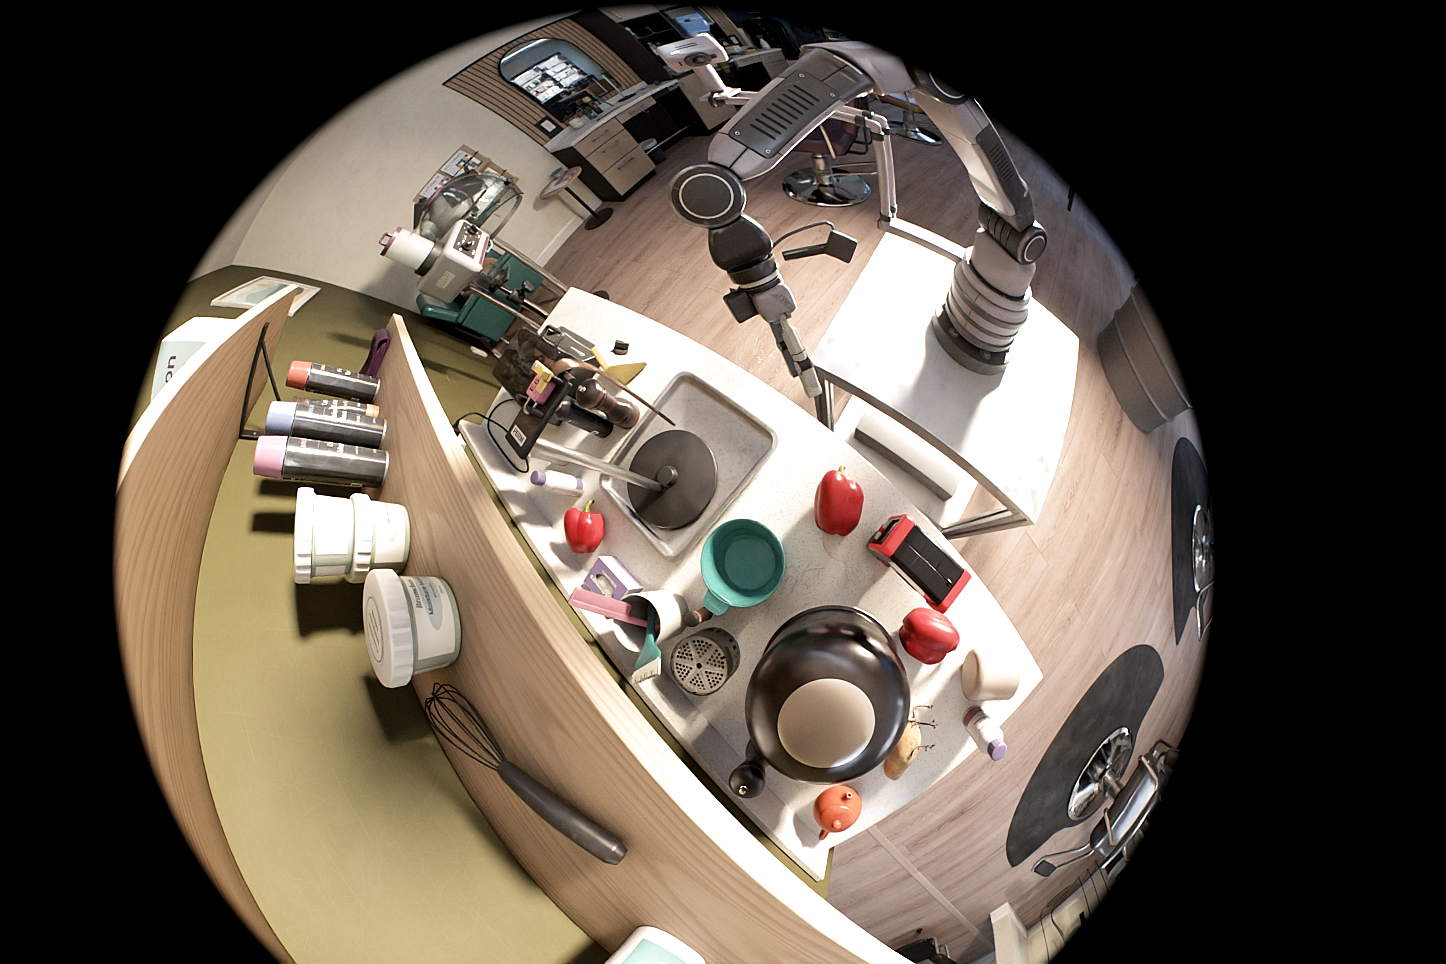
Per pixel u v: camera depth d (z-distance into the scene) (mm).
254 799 69
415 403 291
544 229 1851
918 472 902
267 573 204
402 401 319
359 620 287
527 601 188
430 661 203
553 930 175
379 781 190
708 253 1459
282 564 229
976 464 445
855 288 526
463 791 246
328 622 250
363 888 100
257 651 153
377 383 404
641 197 1683
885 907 952
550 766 183
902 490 997
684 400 591
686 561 598
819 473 489
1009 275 178
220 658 105
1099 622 575
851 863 1113
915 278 448
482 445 818
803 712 341
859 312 531
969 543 978
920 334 471
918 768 395
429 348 1239
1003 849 665
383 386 390
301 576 180
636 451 640
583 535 626
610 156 1277
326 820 121
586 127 987
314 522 182
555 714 178
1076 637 661
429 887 145
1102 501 560
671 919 144
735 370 548
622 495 655
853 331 544
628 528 654
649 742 165
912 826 995
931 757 386
